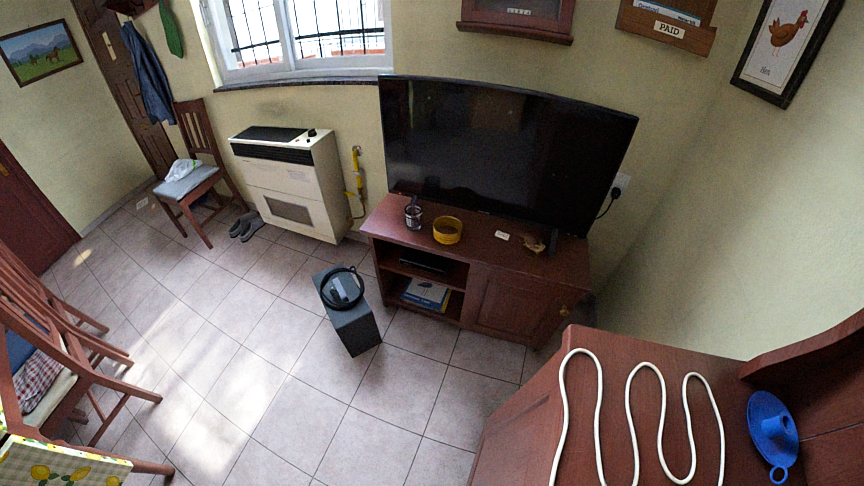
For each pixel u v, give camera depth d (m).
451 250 0.877
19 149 0.975
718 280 0.493
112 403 0.808
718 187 0.540
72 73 1.208
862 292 0.153
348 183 1.393
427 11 0.726
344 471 0.818
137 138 1.975
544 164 0.733
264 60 3.641
